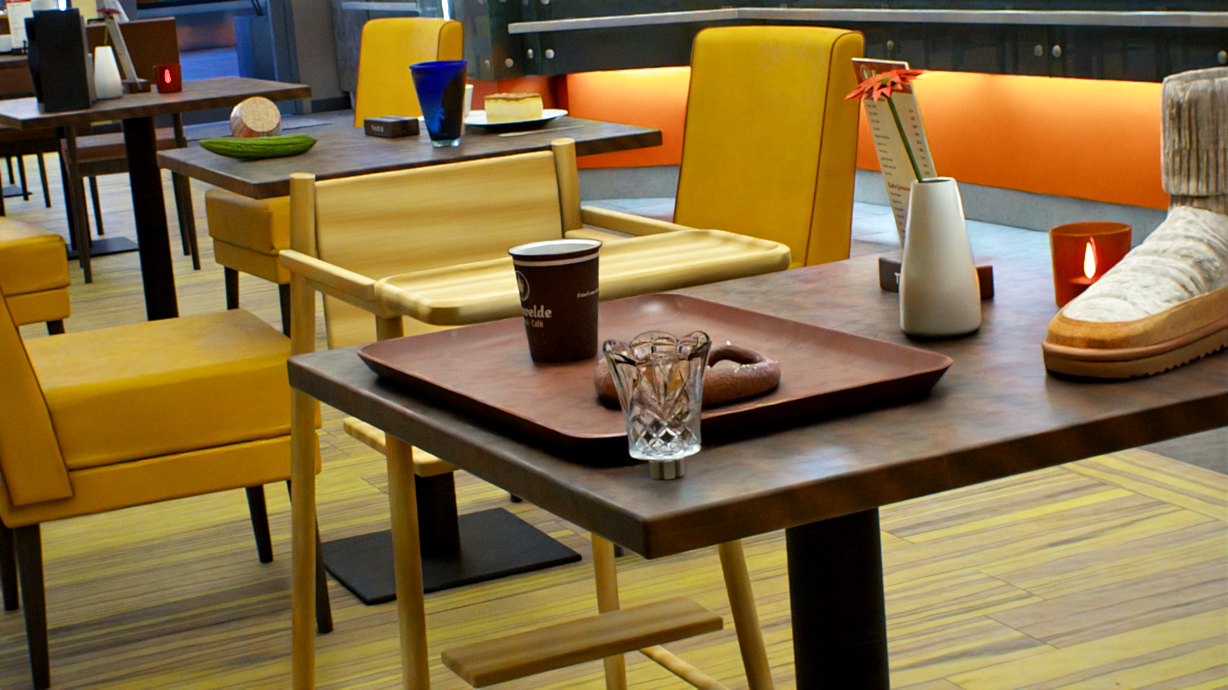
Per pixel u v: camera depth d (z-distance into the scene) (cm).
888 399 159.5
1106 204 662.0
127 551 419.3
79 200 753.1
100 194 1026.7
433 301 209.6
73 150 749.3
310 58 1373.2
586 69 835.3
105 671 351.3
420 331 261.9
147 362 352.8
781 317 183.7
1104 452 151.4
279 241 547.4
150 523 437.9
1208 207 167.7
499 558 388.9
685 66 821.4
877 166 774.5
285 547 412.3
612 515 139.6
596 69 833.9
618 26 827.2
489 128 383.1
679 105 838.3
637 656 336.0
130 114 518.0
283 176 342.6
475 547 397.0
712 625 241.4
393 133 388.3
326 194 254.5
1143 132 637.7
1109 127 651.7
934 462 145.0
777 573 370.8
